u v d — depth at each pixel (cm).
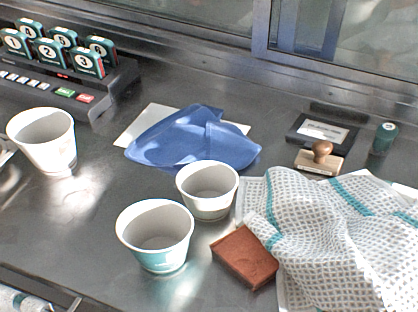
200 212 79.1
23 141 86.8
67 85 100.0
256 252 74.5
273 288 74.5
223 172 80.3
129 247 68.5
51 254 78.8
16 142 80.2
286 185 81.2
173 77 106.1
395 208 80.3
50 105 98.0
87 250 79.2
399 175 88.0
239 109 99.4
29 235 81.1
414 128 90.7
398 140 93.4
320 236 74.6
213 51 97.1
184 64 103.4
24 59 102.3
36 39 97.0
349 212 81.3
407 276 63.0
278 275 73.2
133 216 73.2
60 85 100.0
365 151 91.7
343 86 91.1
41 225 82.4
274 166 89.8
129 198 85.7
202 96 102.1
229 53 95.6
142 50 104.5
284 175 83.0
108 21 103.9
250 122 97.0
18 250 79.4
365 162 90.0
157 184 87.5
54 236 81.0
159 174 89.0
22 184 88.0
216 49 96.4
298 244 74.9
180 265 76.4
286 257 69.3
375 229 70.5
